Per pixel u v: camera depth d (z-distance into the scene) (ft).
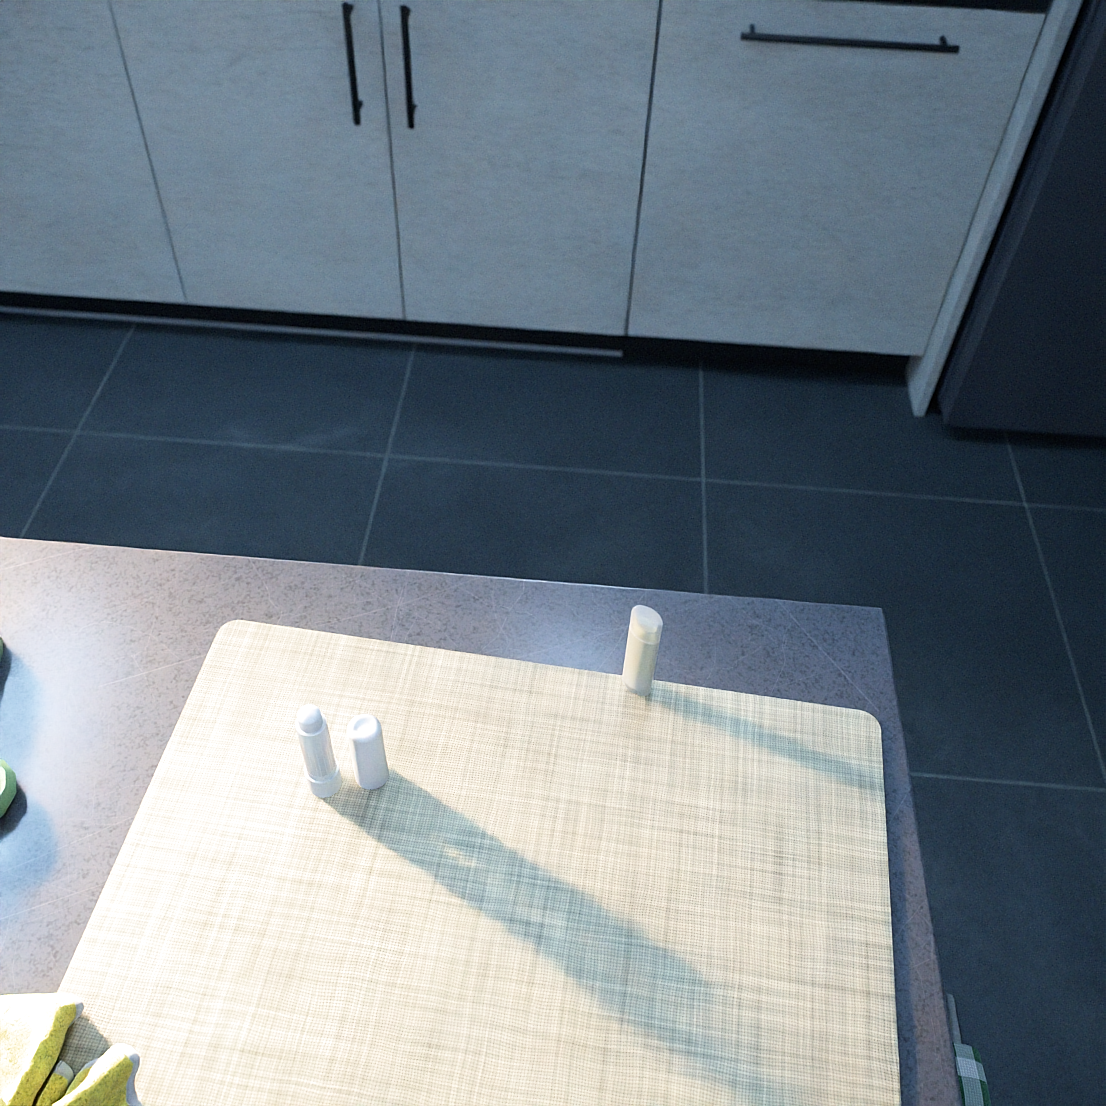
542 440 7.084
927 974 1.820
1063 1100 4.530
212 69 6.155
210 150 6.528
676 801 2.013
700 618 2.304
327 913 1.857
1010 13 5.584
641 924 1.858
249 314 7.677
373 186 6.616
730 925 1.861
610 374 7.539
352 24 5.903
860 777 2.055
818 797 2.025
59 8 5.970
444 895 1.883
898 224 6.515
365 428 7.117
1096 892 5.135
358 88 6.166
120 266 7.206
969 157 6.171
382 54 6.016
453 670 2.193
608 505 6.715
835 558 6.475
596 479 6.861
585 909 1.873
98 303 7.715
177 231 6.969
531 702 2.147
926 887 1.923
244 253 7.050
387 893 1.883
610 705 2.147
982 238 6.322
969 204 6.383
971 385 6.807
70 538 6.428
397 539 6.487
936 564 6.464
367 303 7.263
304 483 6.773
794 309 7.021
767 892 1.901
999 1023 4.729
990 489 6.890
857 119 6.061
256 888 1.883
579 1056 1.715
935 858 5.229
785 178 6.357
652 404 7.344
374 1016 1.748
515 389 7.410
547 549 6.465
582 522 6.615
